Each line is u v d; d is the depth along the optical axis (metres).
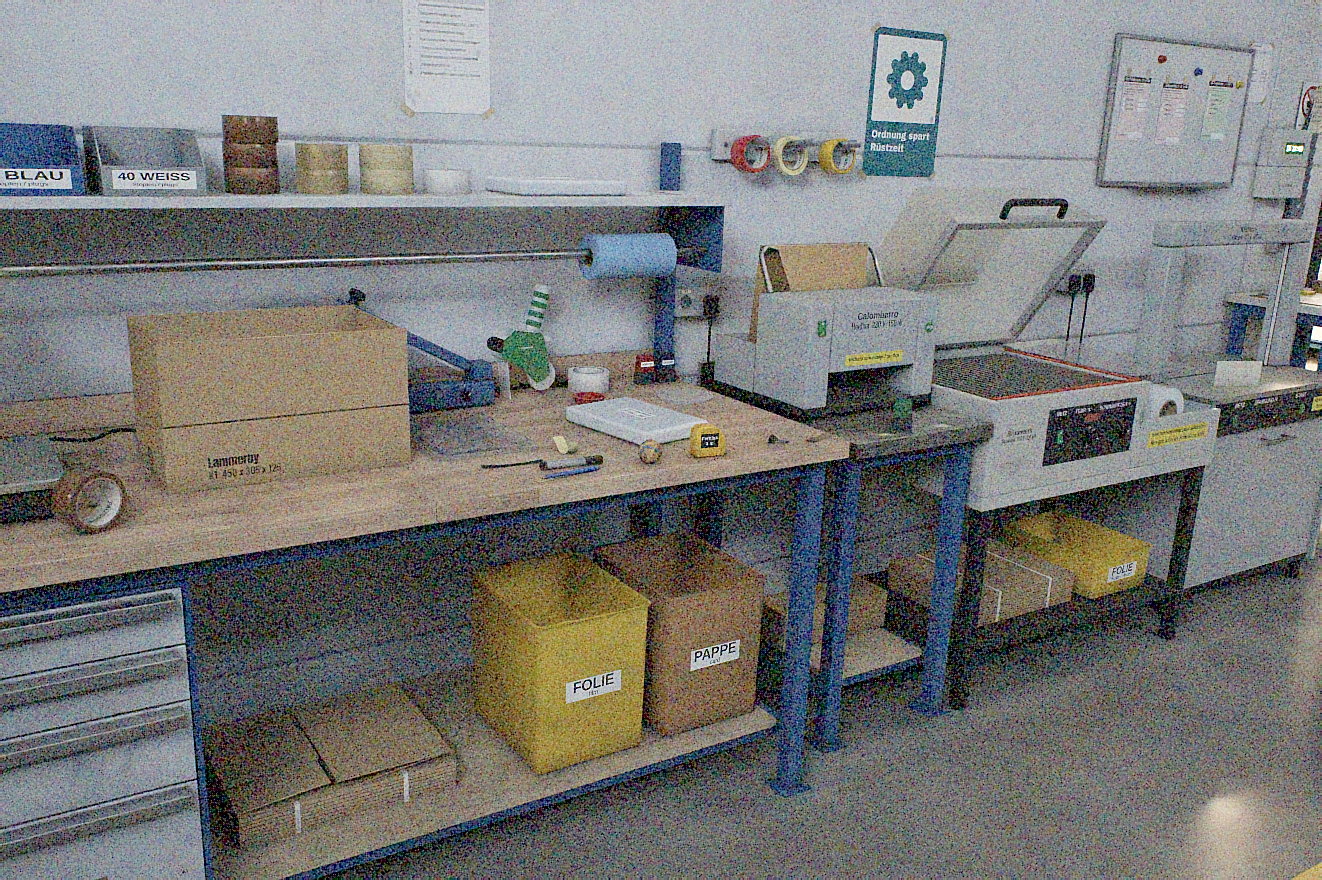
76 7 2.232
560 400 2.828
